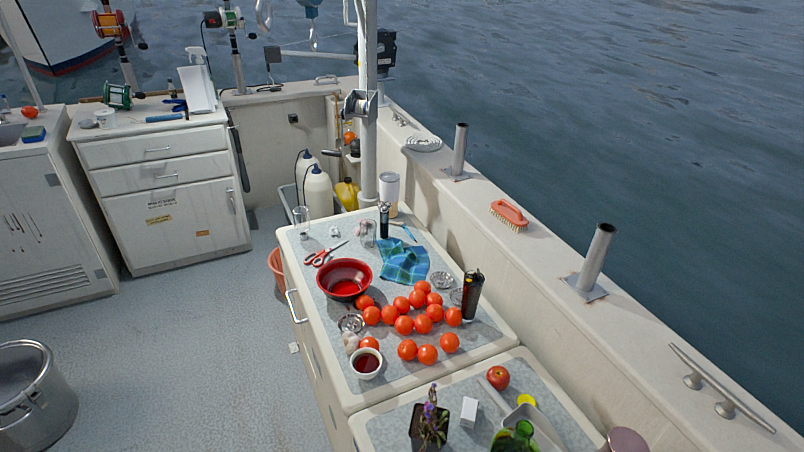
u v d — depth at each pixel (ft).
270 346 6.639
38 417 5.038
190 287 7.595
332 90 8.800
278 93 8.447
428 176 6.100
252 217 9.379
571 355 4.302
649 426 3.600
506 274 5.035
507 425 3.614
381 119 7.582
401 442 3.481
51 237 6.377
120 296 7.359
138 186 6.789
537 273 4.434
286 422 5.667
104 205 6.740
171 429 5.533
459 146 5.743
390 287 4.919
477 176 6.046
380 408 3.717
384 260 5.286
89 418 5.609
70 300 7.136
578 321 3.961
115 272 7.525
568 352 4.334
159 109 6.981
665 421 3.440
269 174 9.315
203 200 7.381
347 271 4.992
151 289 7.520
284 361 6.429
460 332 4.425
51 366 5.127
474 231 5.478
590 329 3.862
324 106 9.014
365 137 6.337
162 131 6.566
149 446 5.350
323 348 4.209
